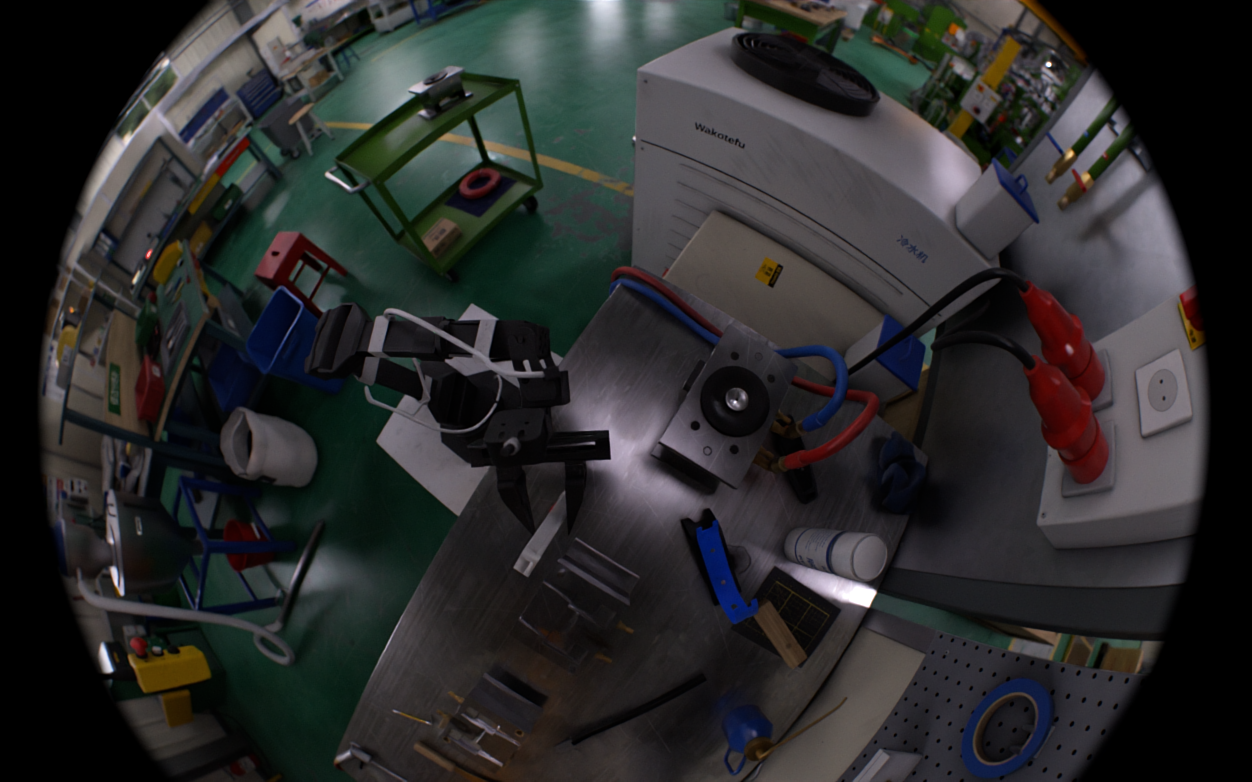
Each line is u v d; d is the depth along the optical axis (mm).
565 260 1624
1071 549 179
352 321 383
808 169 587
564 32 2444
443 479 774
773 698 507
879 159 497
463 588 559
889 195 510
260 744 865
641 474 608
